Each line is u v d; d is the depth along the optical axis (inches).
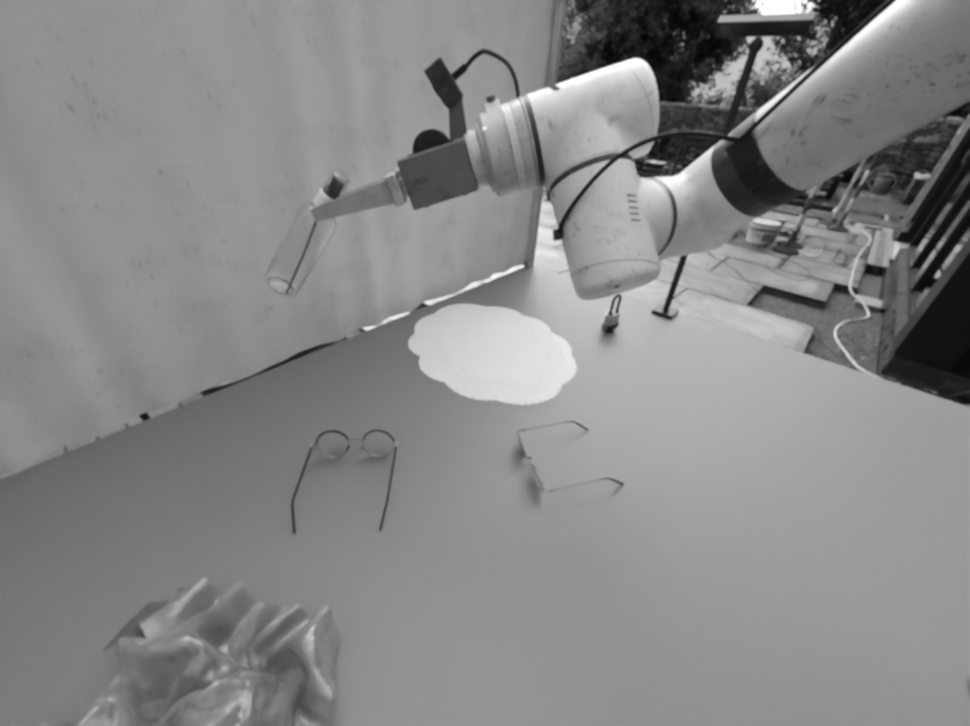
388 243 38.09
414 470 25.20
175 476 23.93
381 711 15.33
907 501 25.07
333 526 21.71
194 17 21.98
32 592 18.23
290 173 29.00
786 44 548.49
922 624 18.96
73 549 19.96
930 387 89.36
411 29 31.65
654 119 16.87
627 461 26.73
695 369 36.61
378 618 18.03
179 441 26.26
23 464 23.88
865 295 142.83
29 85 18.74
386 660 16.71
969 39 10.58
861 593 20.06
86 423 25.59
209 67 23.29
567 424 29.51
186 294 27.18
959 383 85.87
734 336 42.36
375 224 36.07
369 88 30.94
